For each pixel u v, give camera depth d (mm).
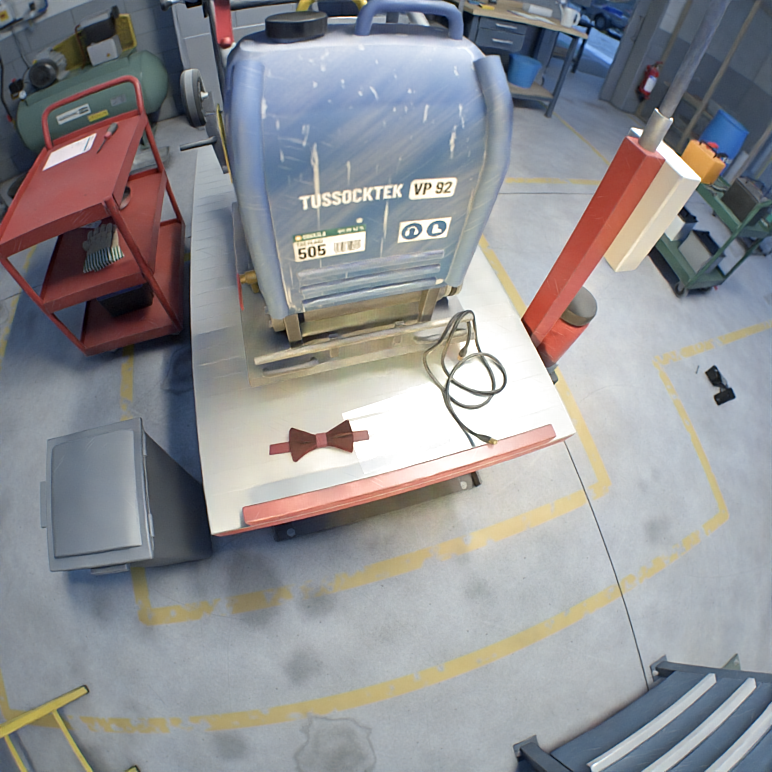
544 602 1172
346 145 348
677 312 1854
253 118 293
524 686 1035
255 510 611
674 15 2104
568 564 1234
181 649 1018
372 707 993
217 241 930
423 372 795
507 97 333
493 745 934
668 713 684
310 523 1218
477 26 2001
